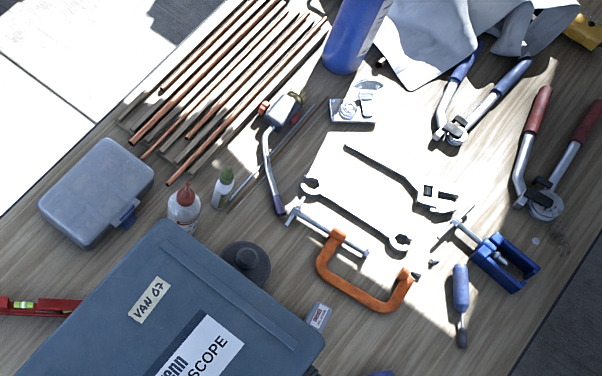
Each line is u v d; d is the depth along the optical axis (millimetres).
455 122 1143
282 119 1109
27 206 1075
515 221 1070
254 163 1109
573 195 1089
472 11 1187
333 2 1244
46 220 1066
